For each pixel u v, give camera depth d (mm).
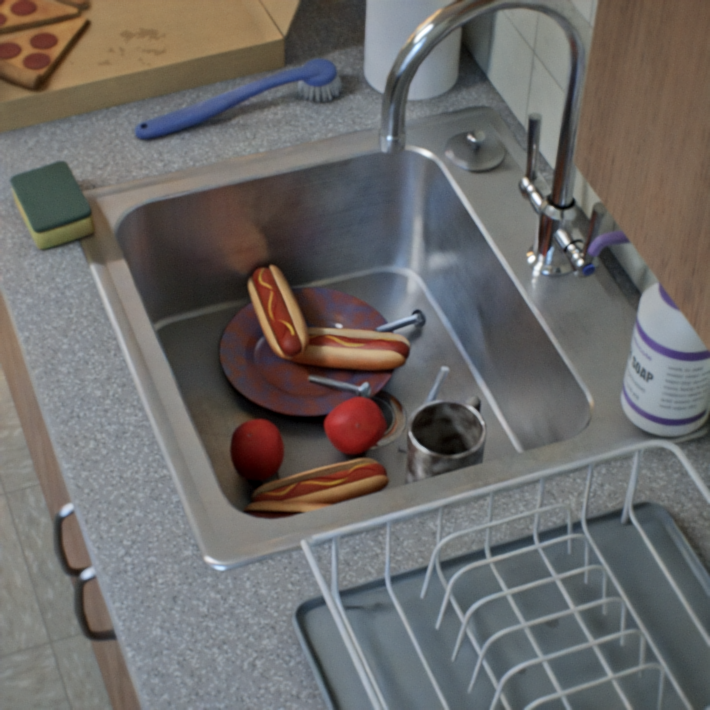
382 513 1529
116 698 2149
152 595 1464
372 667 1413
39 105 1897
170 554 1495
